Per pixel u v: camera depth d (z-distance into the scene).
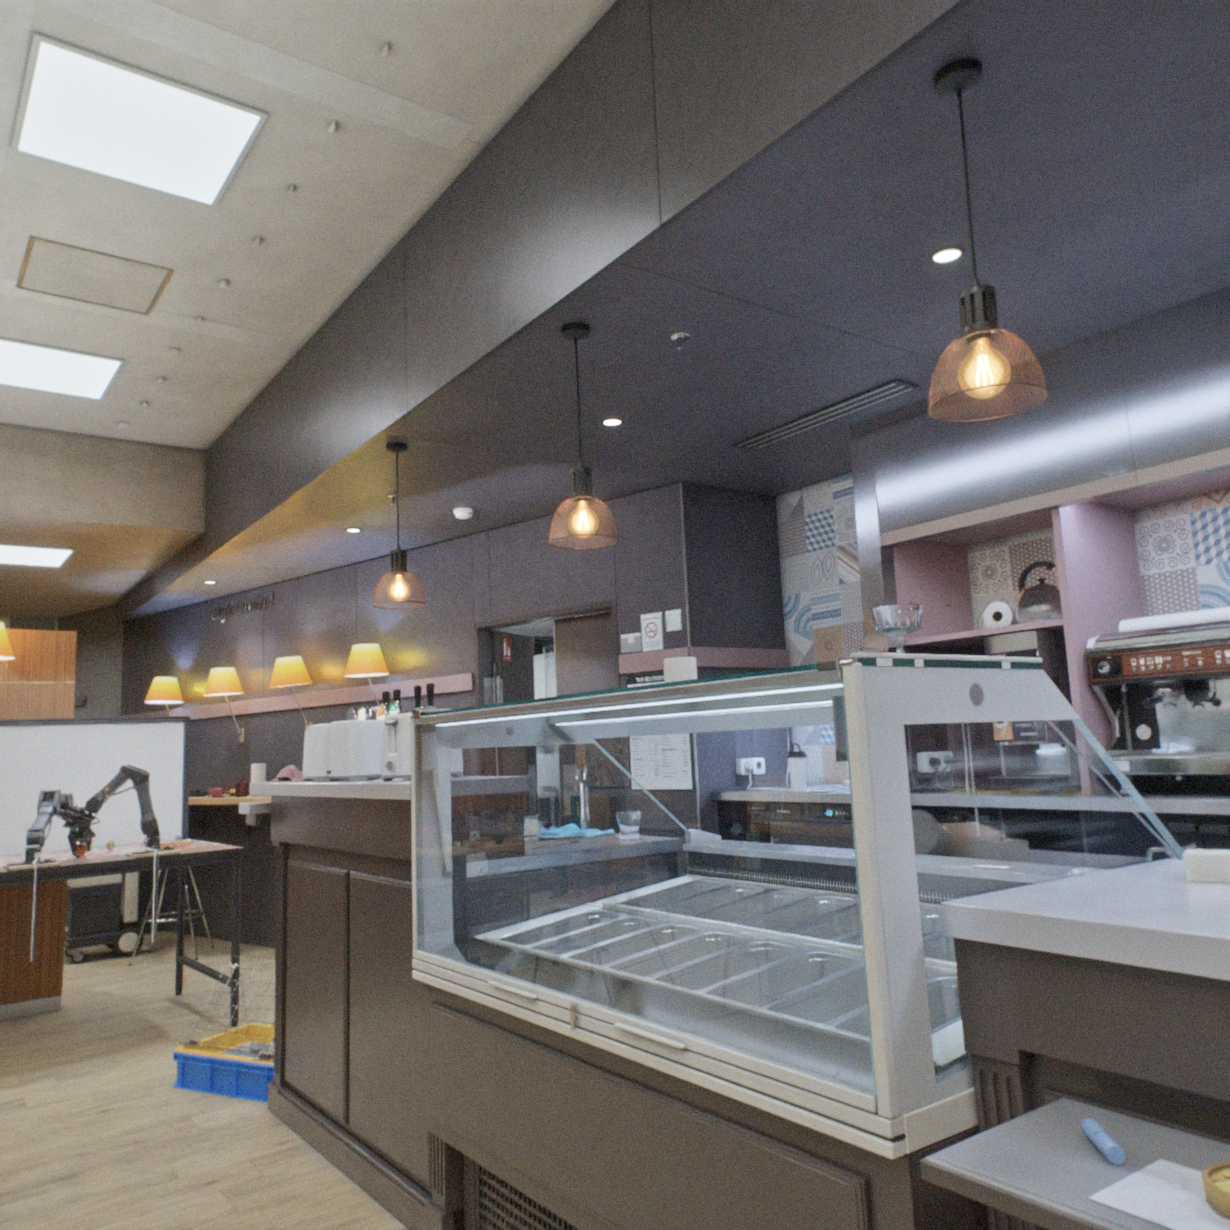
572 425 4.100
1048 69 2.045
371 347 4.159
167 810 5.892
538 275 3.040
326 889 3.476
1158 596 3.788
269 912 7.134
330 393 4.555
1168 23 1.936
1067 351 3.498
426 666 6.237
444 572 6.196
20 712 5.666
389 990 3.014
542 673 9.535
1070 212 2.605
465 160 3.447
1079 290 3.066
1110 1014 1.328
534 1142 2.164
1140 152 2.355
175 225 3.791
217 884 7.613
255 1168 3.257
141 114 3.129
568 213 2.912
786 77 2.187
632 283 2.874
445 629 6.148
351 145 3.341
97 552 6.879
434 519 5.624
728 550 5.186
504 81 3.057
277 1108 3.702
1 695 5.625
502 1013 2.330
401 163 3.450
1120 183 2.481
